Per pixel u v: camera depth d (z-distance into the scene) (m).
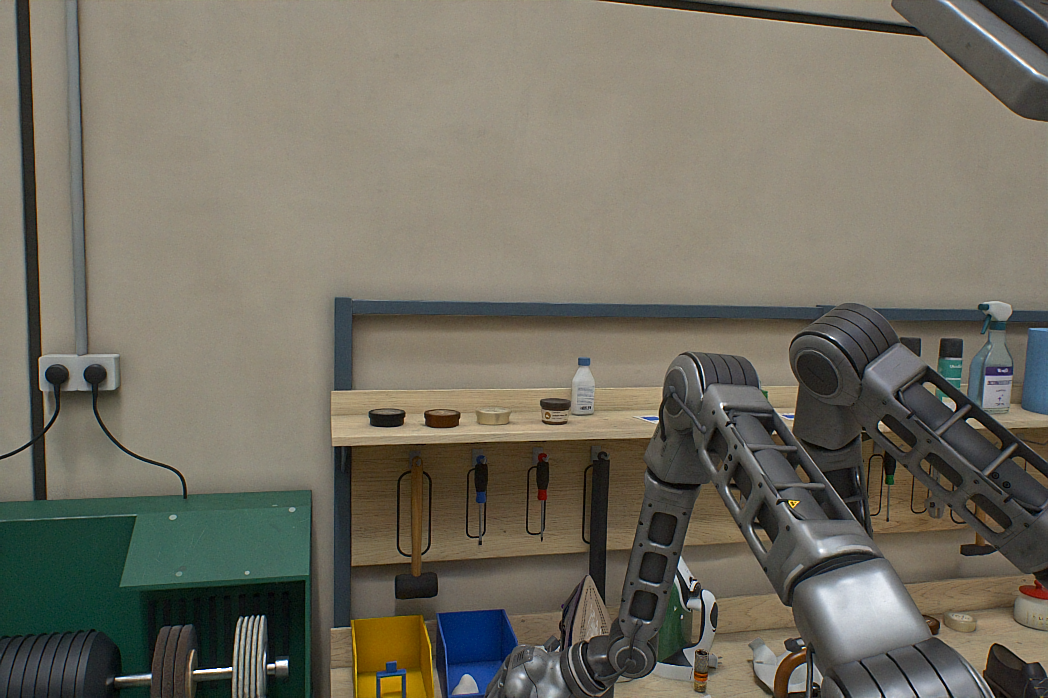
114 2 1.606
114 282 1.660
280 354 1.754
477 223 1.827
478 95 1.797
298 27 1.692
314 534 1.814
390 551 1.808
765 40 1.946
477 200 1.821
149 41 1.628
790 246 2.021
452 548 1.842
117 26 1.612
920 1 0.773
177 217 1.676
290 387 1.767
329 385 1.786
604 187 1.889
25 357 1.636
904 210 2.088
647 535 1.190
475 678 1.768
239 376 1.739
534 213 1.856
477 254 1.834
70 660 1.382
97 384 1.617
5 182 1.594
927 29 0.766
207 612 1.625
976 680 0.697
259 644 1.452
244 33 1.669
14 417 1.643
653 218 1.926
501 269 1.851
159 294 1.683
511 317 1.869
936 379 1.022
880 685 0.707
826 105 2.003
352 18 1.716
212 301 1.710
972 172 2.125
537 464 1.816
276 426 1.769
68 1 1.566
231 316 1.722
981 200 2.141
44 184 1.611
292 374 1.765
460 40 1.775
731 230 1.978
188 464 1.733
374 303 1.750
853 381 1.018
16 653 1.375
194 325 1.706
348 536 1.788
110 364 1.631
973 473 0.941
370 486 1.782
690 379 1.067
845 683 0.720
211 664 1.630
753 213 1.987
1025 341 2.224
